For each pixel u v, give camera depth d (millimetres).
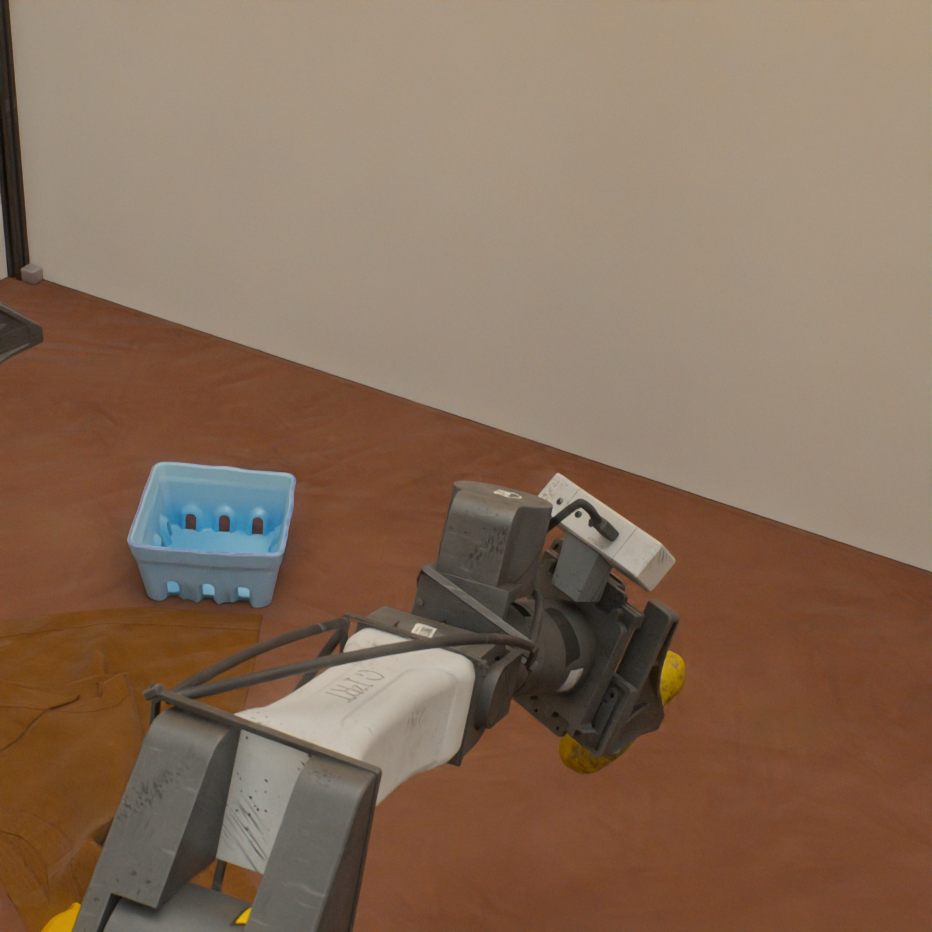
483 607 855
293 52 1662
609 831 1282
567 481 962
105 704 1332
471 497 875
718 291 1570
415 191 1674
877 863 1276
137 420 1731
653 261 1587
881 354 1524
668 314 1607
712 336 1597
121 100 1794
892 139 1422
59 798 1259
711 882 1246
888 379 1533
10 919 1165
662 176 1539
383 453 1714
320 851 602
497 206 1638
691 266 1571
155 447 1690
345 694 709
